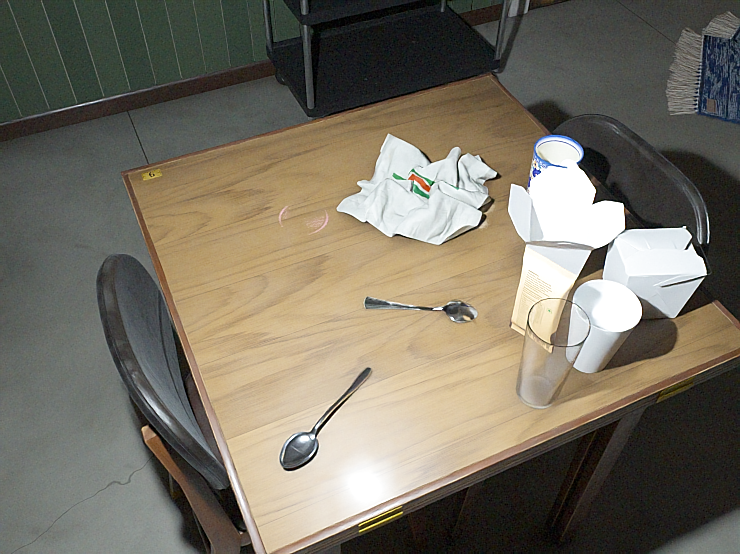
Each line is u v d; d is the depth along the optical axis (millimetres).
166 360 1219
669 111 2808
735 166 2600
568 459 1843
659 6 3343
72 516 1738
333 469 946
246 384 1030
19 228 2374
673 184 1277
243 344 1076
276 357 1061
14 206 2442
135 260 1232
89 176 2545
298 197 1287
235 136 2696
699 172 2577
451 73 2680
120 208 2439
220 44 2772
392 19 2952
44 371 2009
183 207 1269
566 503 1603
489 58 2777
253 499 918
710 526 1731
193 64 2782
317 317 1110
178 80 2805
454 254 1199
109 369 2015
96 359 2036
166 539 1703
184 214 1257
